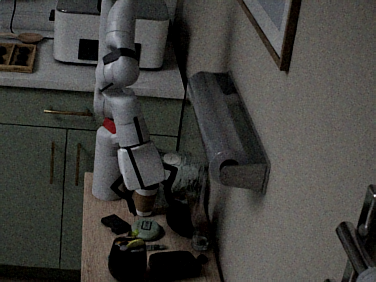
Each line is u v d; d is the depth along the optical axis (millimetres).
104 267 1848
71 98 2621
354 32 1088
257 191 1617
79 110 2644
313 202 1230
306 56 1326
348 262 845
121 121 1757
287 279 1339
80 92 2614
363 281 725
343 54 1132
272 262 1450
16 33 2984
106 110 2030
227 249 1876
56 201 2796
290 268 1327
